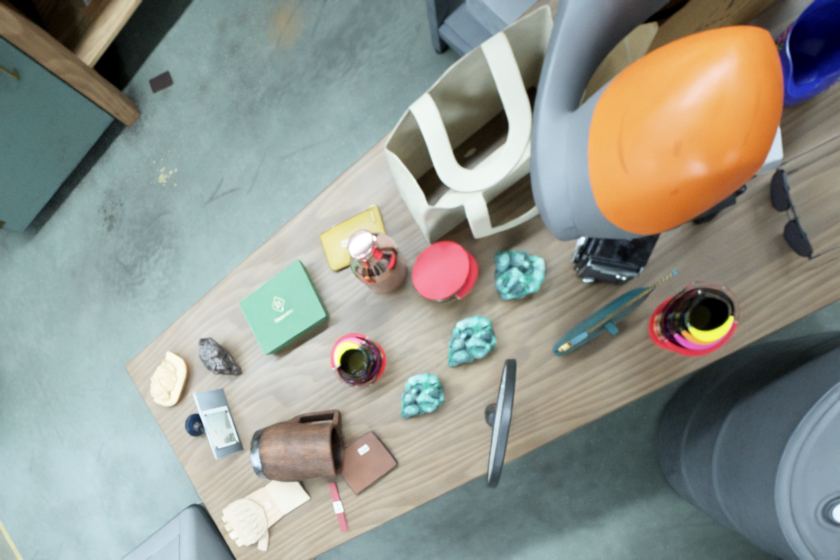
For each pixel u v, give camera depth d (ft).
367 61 5.251
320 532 4.021
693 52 1.198
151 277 6.788
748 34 1.158
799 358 3.317
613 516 5.296
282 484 4.014
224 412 4.016
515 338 3.195
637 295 2.697
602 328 2.831
